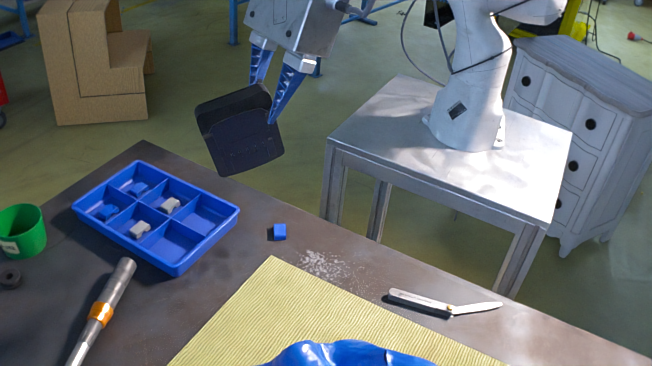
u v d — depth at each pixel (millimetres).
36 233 686
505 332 661
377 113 1124
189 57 3389
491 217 928
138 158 912
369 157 1002
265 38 488
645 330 1788
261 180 2364
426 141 1048
